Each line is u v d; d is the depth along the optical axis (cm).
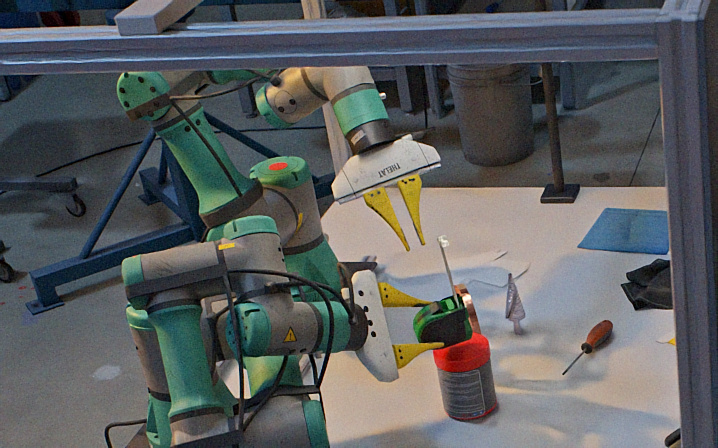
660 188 245.4
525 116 486.2
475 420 188.7
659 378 193.1
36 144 553.6
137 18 110.8
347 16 554.5
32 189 484.6
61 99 596.6
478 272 224.5
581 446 181.1
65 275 430.2
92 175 520.3
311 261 213.7
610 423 184.9
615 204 241.7
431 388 196.7
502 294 218.1
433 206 248.3
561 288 217.9
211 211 197.0
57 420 375.2
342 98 179.4
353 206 251.6
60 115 579.6
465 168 491.9
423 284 223.5
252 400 163.7
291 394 163.7
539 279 221.1
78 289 440.8
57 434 369.2
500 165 490.5
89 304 431.2
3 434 371.8
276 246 163.9
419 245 235.6
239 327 160.4
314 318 164.9
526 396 192.5
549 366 198.6
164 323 160.7
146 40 111.7
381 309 175.3
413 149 181.4
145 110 190.1
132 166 429.4
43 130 566.4
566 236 233.0
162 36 111.2
